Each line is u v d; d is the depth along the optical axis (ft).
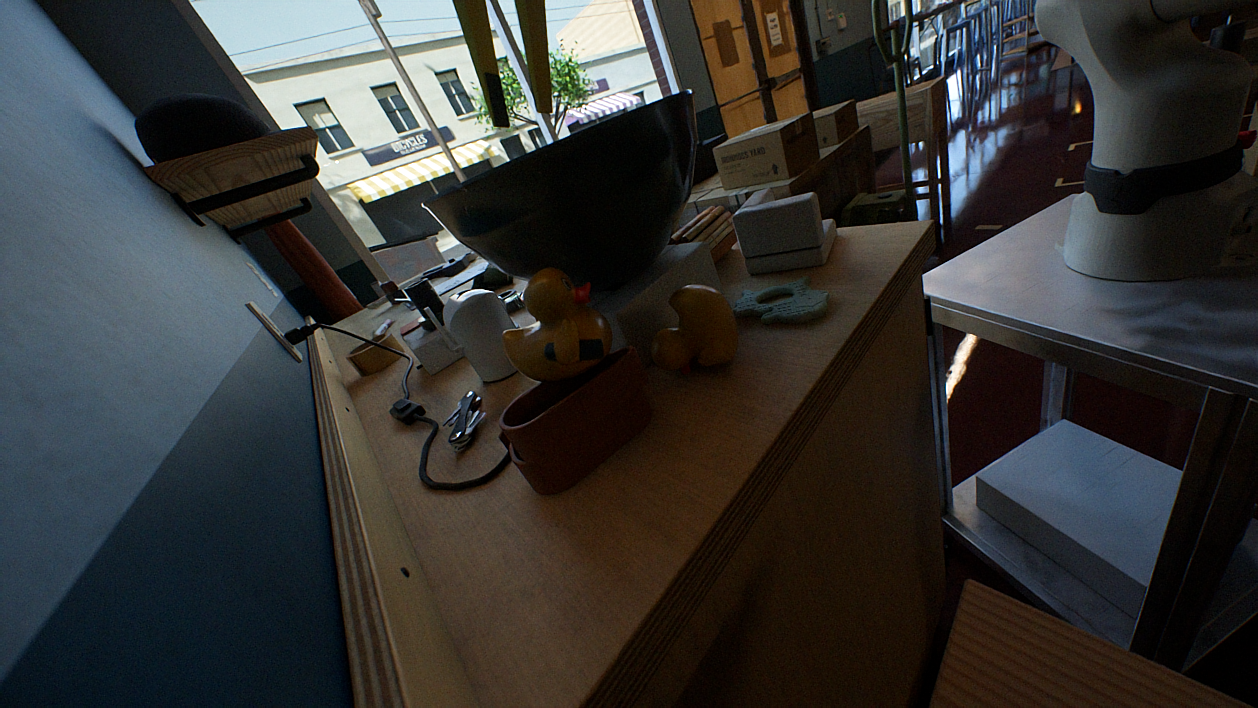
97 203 1.105
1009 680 0.610
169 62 4.971
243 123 2.540
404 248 10.833
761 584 1.021
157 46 4.899
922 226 1.561
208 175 2.508
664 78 10.910
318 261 5.272
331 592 0.685
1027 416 3.886
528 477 1.017
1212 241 1.522
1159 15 1.362
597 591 0.760
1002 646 0.643
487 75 0.865
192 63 5.093
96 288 0.737
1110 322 1.543
